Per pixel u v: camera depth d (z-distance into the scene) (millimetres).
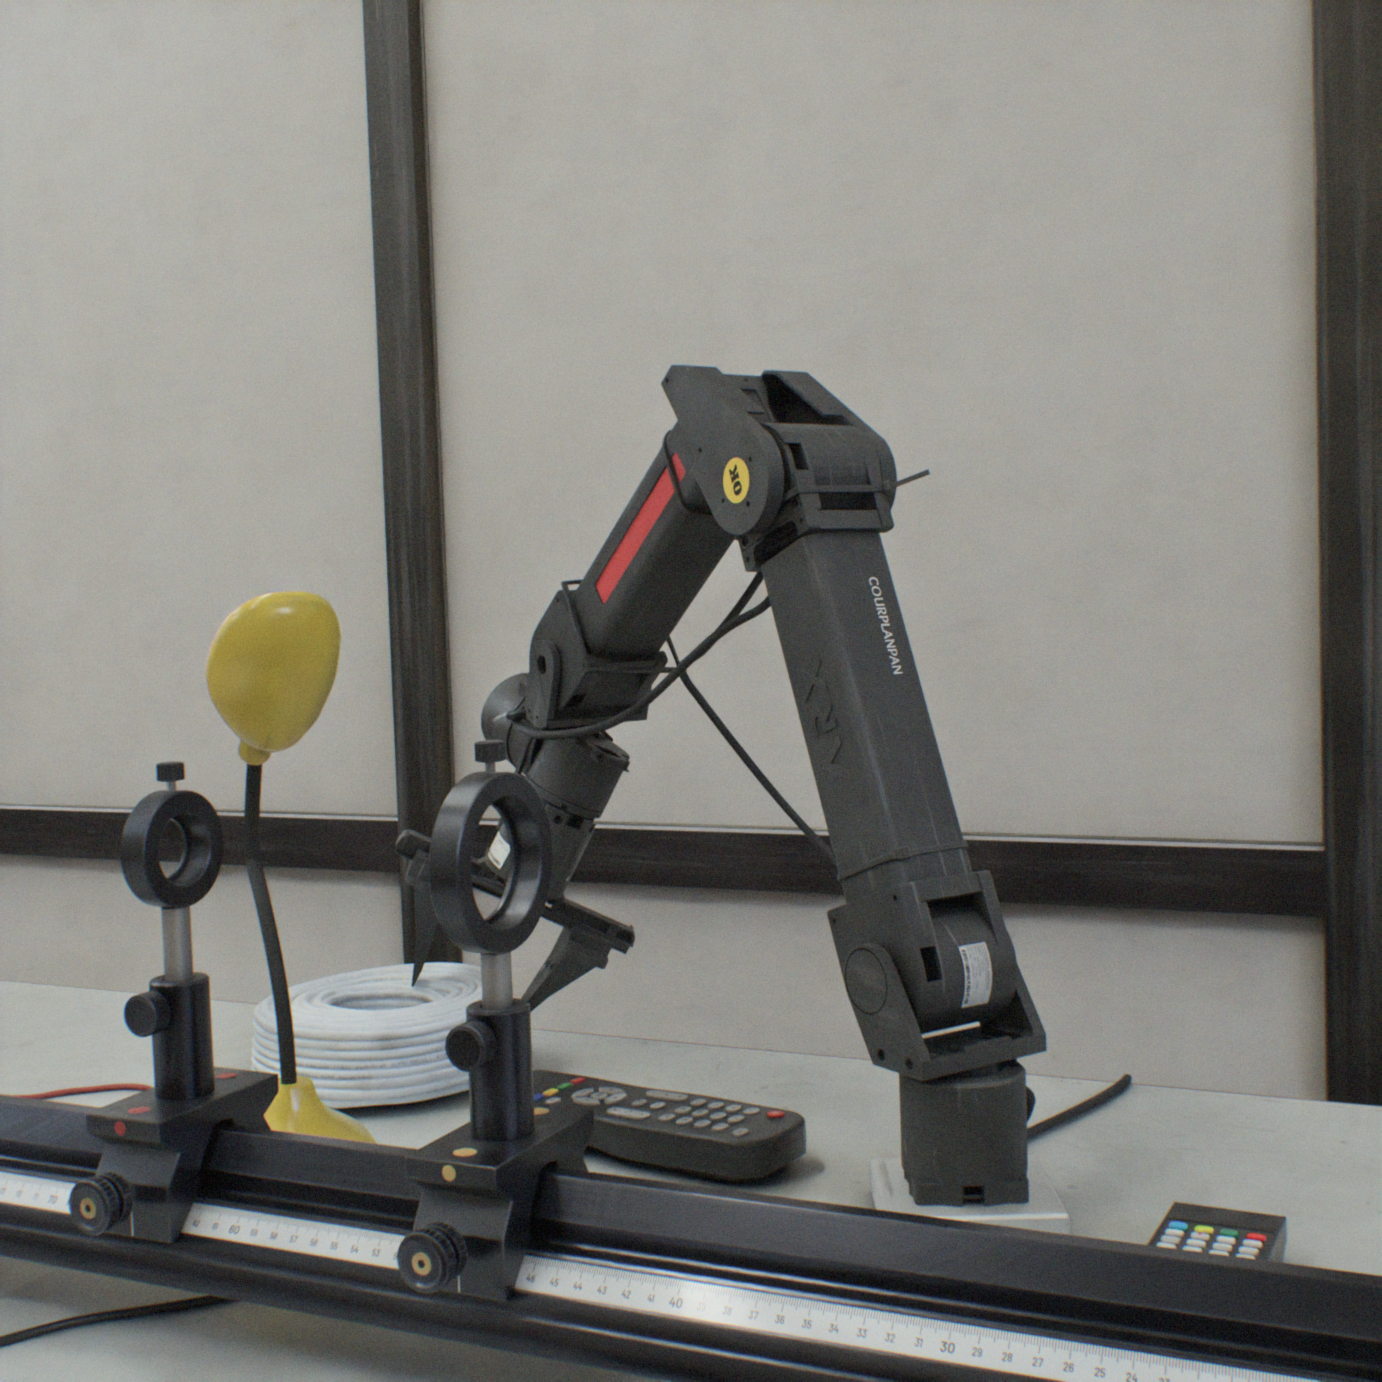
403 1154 679
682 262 1806
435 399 1946
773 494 861
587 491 1873
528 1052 656
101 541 2183
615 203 1835
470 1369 684
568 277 1866
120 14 2114
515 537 1916
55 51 2163
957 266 1678
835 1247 593
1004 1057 814
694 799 1841
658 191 1812
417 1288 613
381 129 1928
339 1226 675
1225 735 1596
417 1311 644
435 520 1946
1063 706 1661
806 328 1750
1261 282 1557
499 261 1902
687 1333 598
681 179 1800
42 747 2251
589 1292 620
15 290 2219
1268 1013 1596
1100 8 1603
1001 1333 559
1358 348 1501
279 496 2056
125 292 2139
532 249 1883
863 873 837
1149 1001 1643
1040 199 1638
